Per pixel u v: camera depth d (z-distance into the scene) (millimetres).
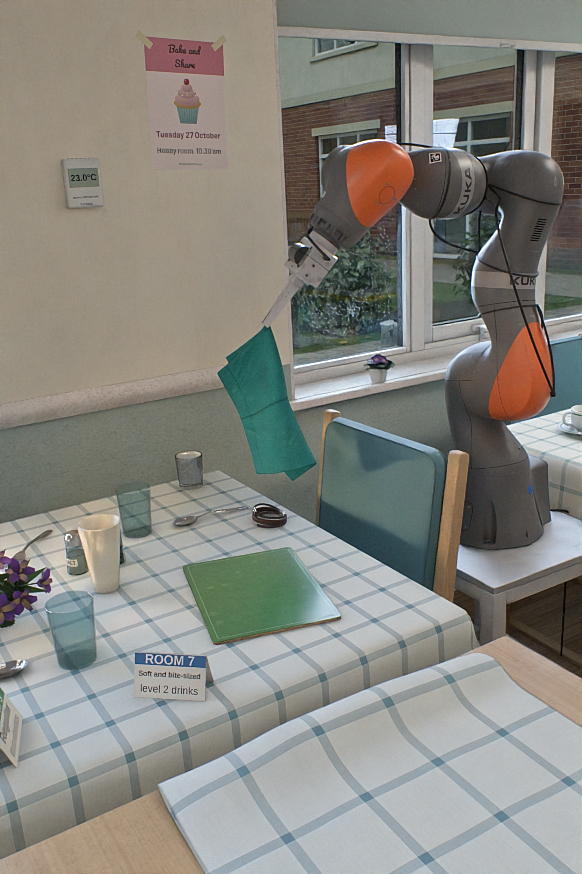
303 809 939
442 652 1324
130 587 1486
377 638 1281
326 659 1233
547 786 956
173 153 2031
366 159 1461
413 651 1289
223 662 1238
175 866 877
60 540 1702
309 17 2224
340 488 1883
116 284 2033
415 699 1090
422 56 2538
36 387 1986
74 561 1531
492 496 1825
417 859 859
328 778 978
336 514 1905
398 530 1729
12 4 1766
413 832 895
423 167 1570
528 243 1692
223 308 2206
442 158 1561
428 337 2845
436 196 1575
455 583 1772
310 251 1498
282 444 1600
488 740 1038
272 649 1266
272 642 1285
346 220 1490
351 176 1471
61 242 1938
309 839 897
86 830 933
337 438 1889
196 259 2131
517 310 1728
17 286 1907
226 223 2153
